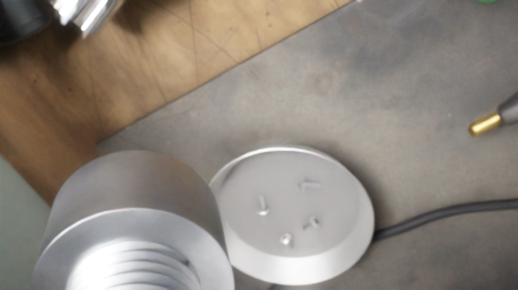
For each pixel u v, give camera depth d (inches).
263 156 14.34
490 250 15.63
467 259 15.88
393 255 16.12
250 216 15.38
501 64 12.89
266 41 13.42
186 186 3.72
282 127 14.39
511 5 12.19
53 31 13.93
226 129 14.61
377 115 13.91
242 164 14.54
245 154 13.91
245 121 14.43
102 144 15.31
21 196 16.23
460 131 13.87
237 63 13.80
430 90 13.41
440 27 12.62
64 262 3.31
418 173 14.63
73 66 14.37
